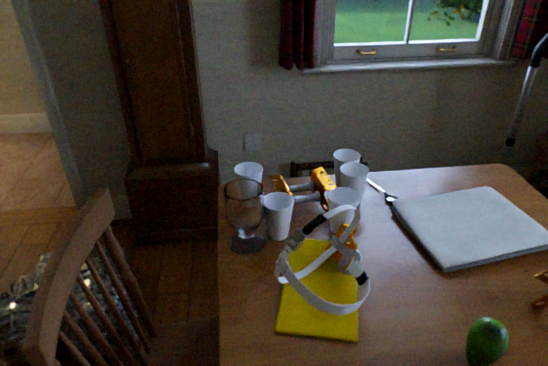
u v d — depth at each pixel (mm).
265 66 2061
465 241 1052
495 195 1208
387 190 1269
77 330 846
